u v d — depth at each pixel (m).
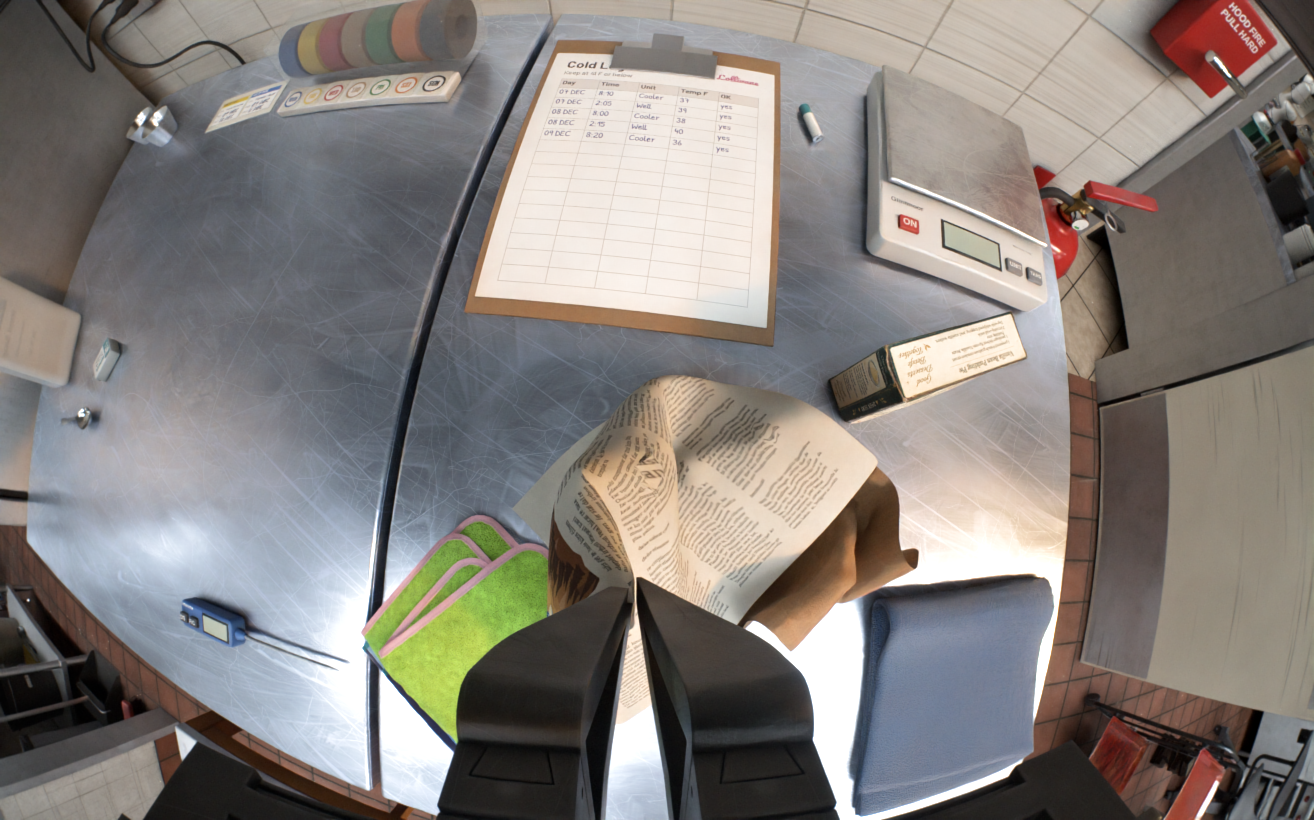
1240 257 0.730
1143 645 0.935
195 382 0.291
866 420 0.329
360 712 0.265
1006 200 0.329
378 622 0.270
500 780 0.051
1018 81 0.392
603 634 0.086
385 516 0.301
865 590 0.270
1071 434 1.330
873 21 0.385
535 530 0.299
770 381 0.328
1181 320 1.020
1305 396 0.484
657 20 0.385
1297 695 0.321
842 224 0.354
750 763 0.057
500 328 0.320
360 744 0.260
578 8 0.422
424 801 0.257
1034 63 0.356
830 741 0.289
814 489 0.248
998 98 0.431
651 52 0.362
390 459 0.303
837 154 0.367
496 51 0.365
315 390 0.301
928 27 0.369
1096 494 1.305
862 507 0.297
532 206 0.333
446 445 0.304
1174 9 0.173
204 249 0.310
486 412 0.310
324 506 0.289
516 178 0.336
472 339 0.317
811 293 0.341
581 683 0.064
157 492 0.270
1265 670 0.459
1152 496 1.046
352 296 0.315
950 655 0.291
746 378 0.327
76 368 0.271
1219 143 0.705
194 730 0.245
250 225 0.318
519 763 0.054
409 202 0.331
